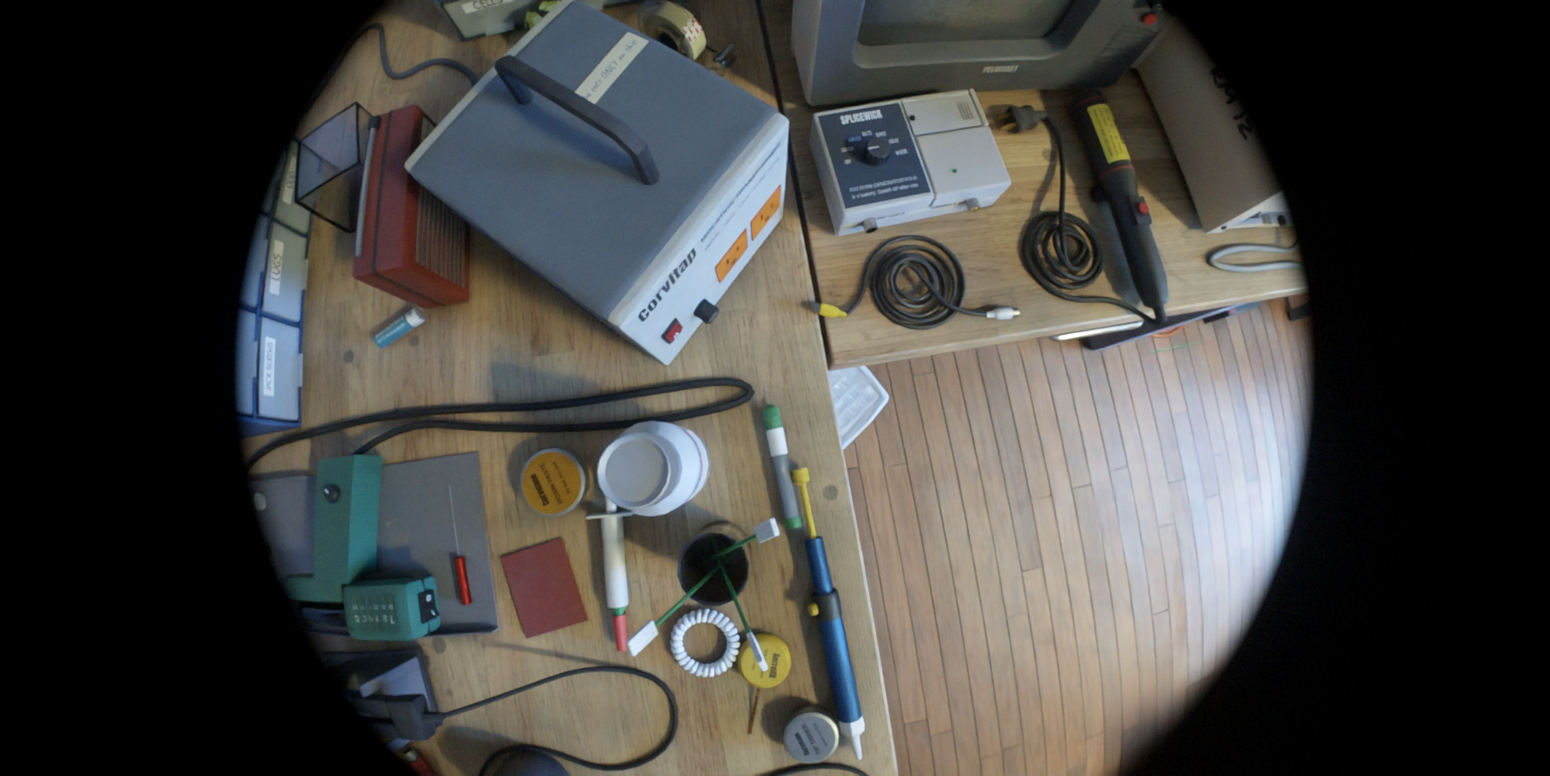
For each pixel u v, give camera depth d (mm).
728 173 278
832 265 412
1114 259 418
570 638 359
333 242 412
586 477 369
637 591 366
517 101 282
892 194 376
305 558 360
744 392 393
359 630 314
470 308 402
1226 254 422
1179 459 1162
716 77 288
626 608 364
